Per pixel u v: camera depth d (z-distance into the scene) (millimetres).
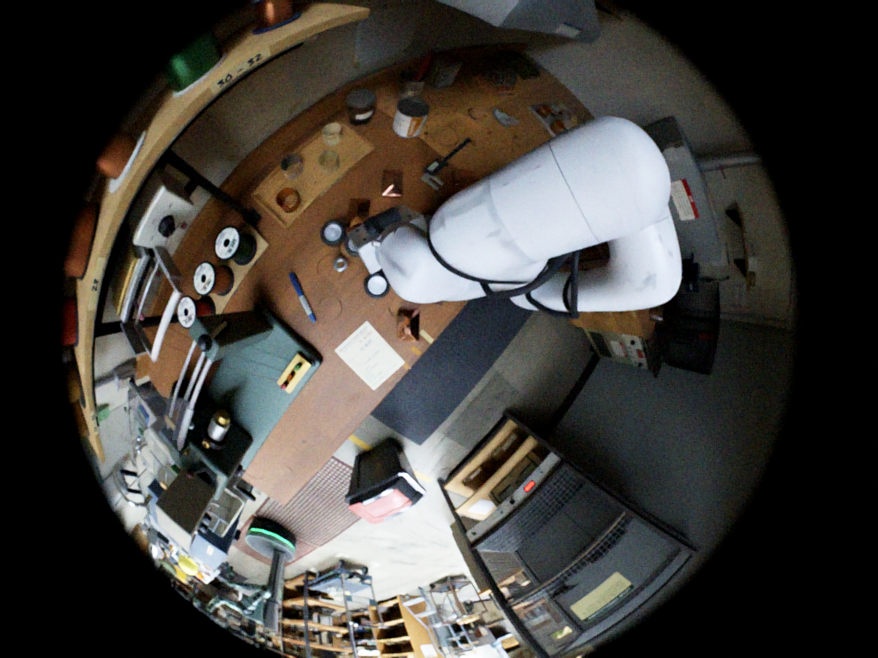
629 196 75
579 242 120
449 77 472
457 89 535
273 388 462
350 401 548
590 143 75
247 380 442
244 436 424
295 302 495
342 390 541
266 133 350
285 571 1264
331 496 1389
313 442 529
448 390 1546
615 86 449
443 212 170
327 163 471
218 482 268
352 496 988
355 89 413
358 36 221
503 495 1192
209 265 341
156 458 320
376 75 404
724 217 400
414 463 1538
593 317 1410
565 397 1869
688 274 756
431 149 541
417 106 427
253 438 449
